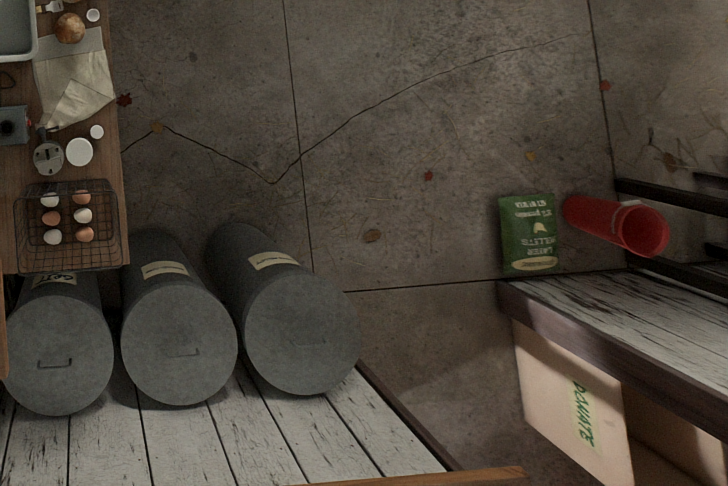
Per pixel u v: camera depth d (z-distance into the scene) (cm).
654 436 178.2
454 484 90.6
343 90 206.5
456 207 203.2
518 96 206.0
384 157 204.6
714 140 204.5
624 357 153.9
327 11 208.7
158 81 207.1
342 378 142.6
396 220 203.0
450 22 208.1
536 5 208.4
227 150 205.1
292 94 206.5
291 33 208.1
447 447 197.2
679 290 183.4
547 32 207.7
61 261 118.8
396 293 201.2
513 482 90.6
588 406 170.9
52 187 119.9
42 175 120.1
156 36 208.3
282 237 202.7
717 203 170.2
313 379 141.5
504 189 203.6
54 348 141.0
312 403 141.2
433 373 199.2
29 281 167.7
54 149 118.0
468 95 206.1
